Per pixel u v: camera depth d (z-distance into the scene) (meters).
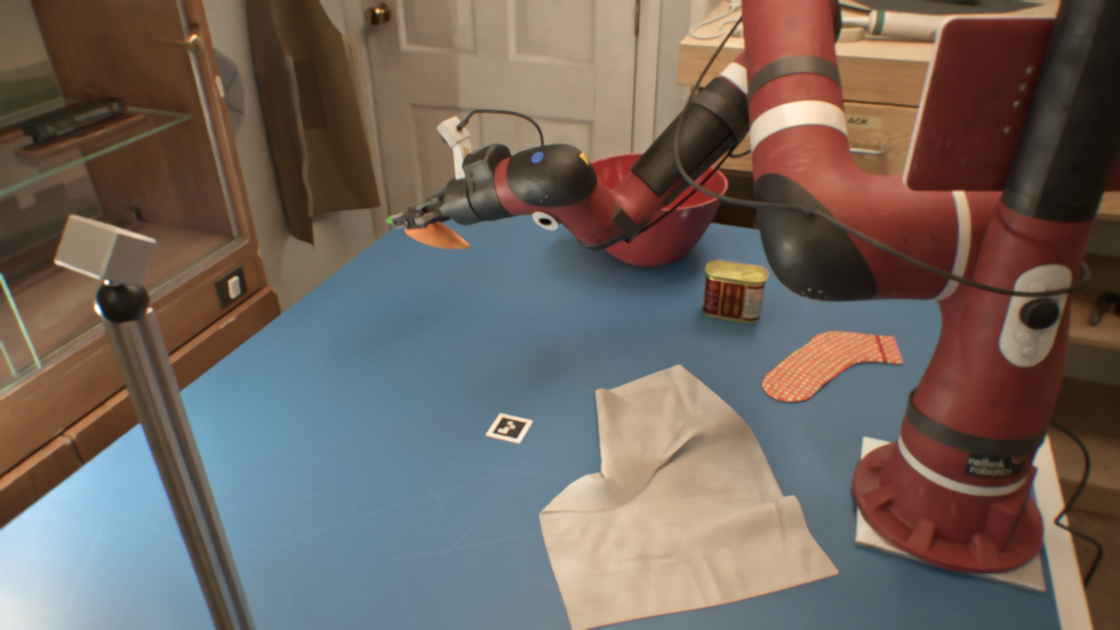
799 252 0.807
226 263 1.382
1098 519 1.885
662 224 1.369
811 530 0.920
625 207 1.140
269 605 0.838
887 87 1.553
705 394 1.144
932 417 0.846
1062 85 0.661
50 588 0.860
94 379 1.163
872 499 0.928
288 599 0.844
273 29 1.777
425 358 1.232
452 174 2.322
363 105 2.047
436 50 2.143
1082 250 0.727
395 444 1.058
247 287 1.441
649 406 1.121
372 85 2.265
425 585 0.858
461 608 0.832
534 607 0.833
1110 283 1.863
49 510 0.960
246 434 1.079
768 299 1.377
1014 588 0.847
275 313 1.505
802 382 1.158
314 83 2.018
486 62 2.103
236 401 1.143
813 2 0.910
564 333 1.290
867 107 1.570
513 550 0.899
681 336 1.279
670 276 1.453
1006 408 0.794
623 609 0.828
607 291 1.407
